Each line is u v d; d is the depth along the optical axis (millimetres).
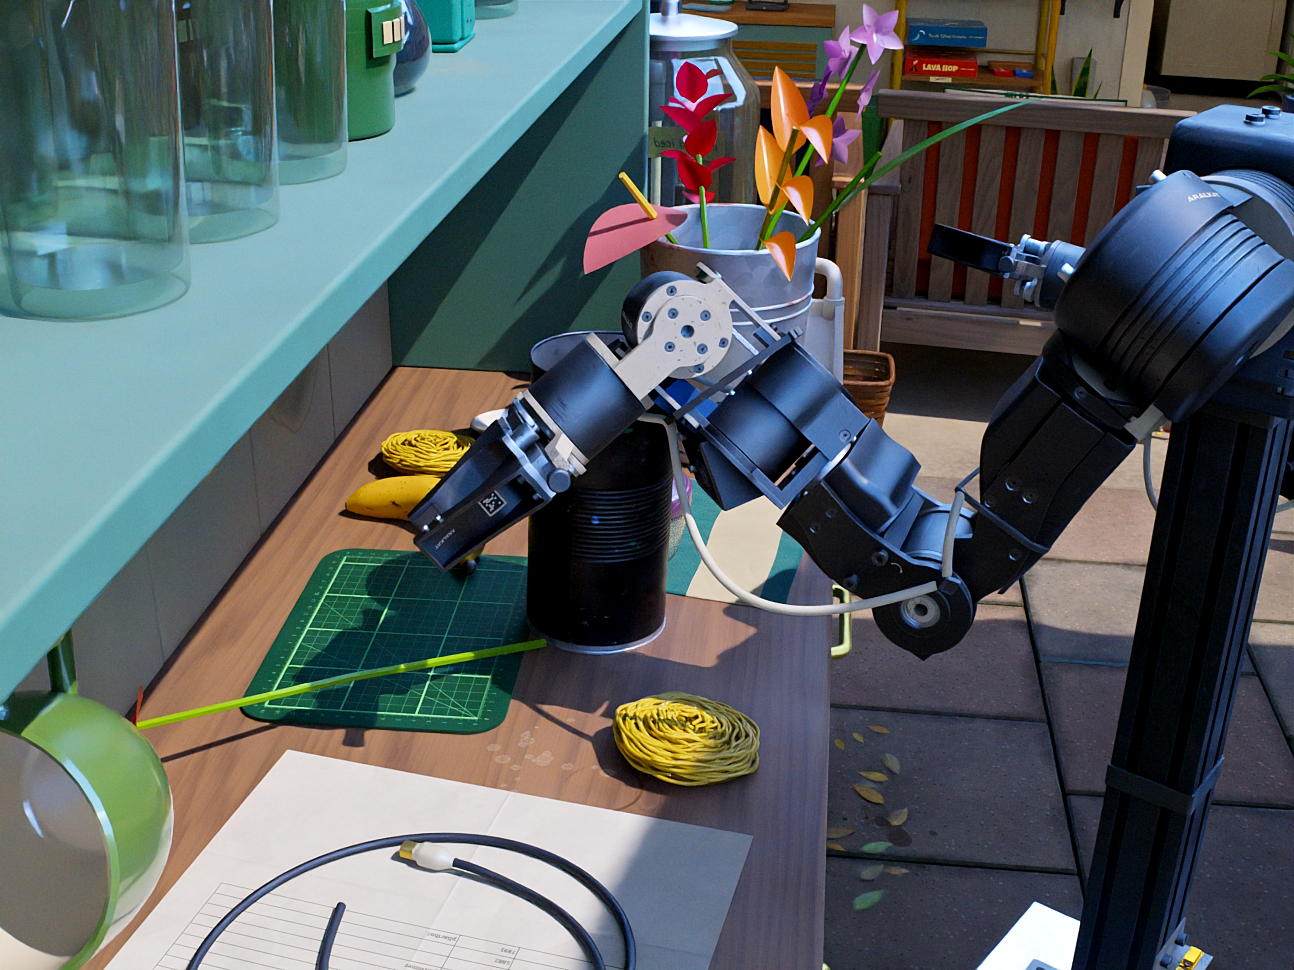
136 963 763
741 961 777
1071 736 2488
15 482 390
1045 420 804
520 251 1478
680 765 897
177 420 429
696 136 1353
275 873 831
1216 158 844
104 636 930
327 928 792
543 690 1006
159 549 1005
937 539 882
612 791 907
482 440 933
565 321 1505
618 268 1474
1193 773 1010
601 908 811
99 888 466
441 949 780
